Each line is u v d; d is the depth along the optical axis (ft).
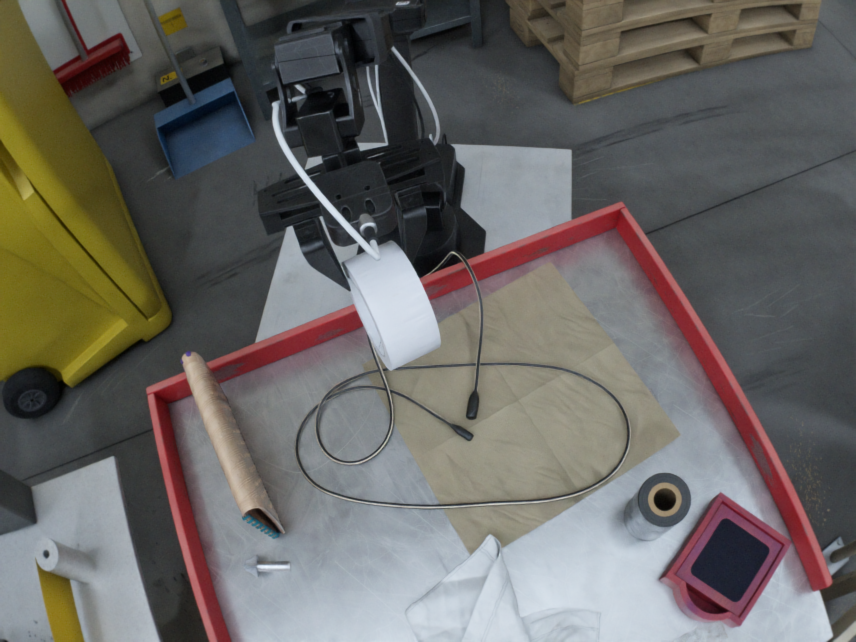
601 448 2.532
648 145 6.279
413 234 1.808
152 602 4.576
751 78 6.692
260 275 5.978
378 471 2.588
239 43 6.010
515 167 3.718
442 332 2.854
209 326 5.771
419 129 6.659
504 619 2.193
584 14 5.562
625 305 2.830
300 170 1.279
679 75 6.763
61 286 4.751
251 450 2.681
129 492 5.061
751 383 4.974
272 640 2.282
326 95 1.566
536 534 2.401
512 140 6.460
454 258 3.332
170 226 6.409
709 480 2.413
